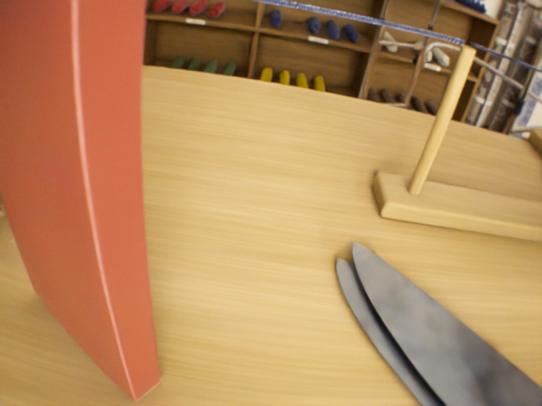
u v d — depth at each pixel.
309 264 0.232
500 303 0.227
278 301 0.207
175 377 0.163
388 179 0.291
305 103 0.404
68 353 0.160
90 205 0.084
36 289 0.173
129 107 0.080
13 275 0.185
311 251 0.241
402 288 0.215
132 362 0.131
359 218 0.273
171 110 0.350
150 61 2.156
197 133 0.325
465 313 0.217
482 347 0.187
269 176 0.294
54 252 0.119
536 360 0.192
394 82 2.274
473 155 0.384
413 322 0.197
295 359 0.181
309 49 2.188
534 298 0.234
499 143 0.426
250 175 0.291
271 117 0.368
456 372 0.174
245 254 0.230
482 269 0.250
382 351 0.187
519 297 0.233
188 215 0.248
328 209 0.275
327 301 0.212
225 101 0.379
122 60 0.072
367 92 2.032
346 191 0.295
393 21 2.051
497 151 0.406
